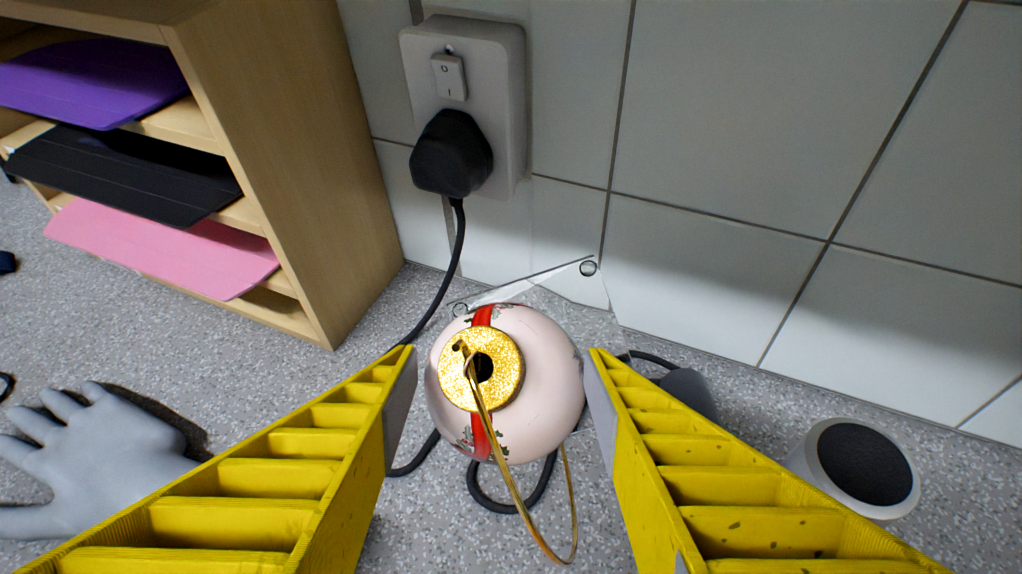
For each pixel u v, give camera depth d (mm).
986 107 256
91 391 442
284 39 338
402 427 122
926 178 291
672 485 84
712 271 402
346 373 475
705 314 437
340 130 413
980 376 366
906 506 172
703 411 374
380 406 104
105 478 376
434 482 403
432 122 342
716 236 378
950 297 334
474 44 312
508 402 124
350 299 492
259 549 75
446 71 324
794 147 310
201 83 294
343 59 393
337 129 409
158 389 472
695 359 469
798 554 75
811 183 321
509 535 374
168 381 477
